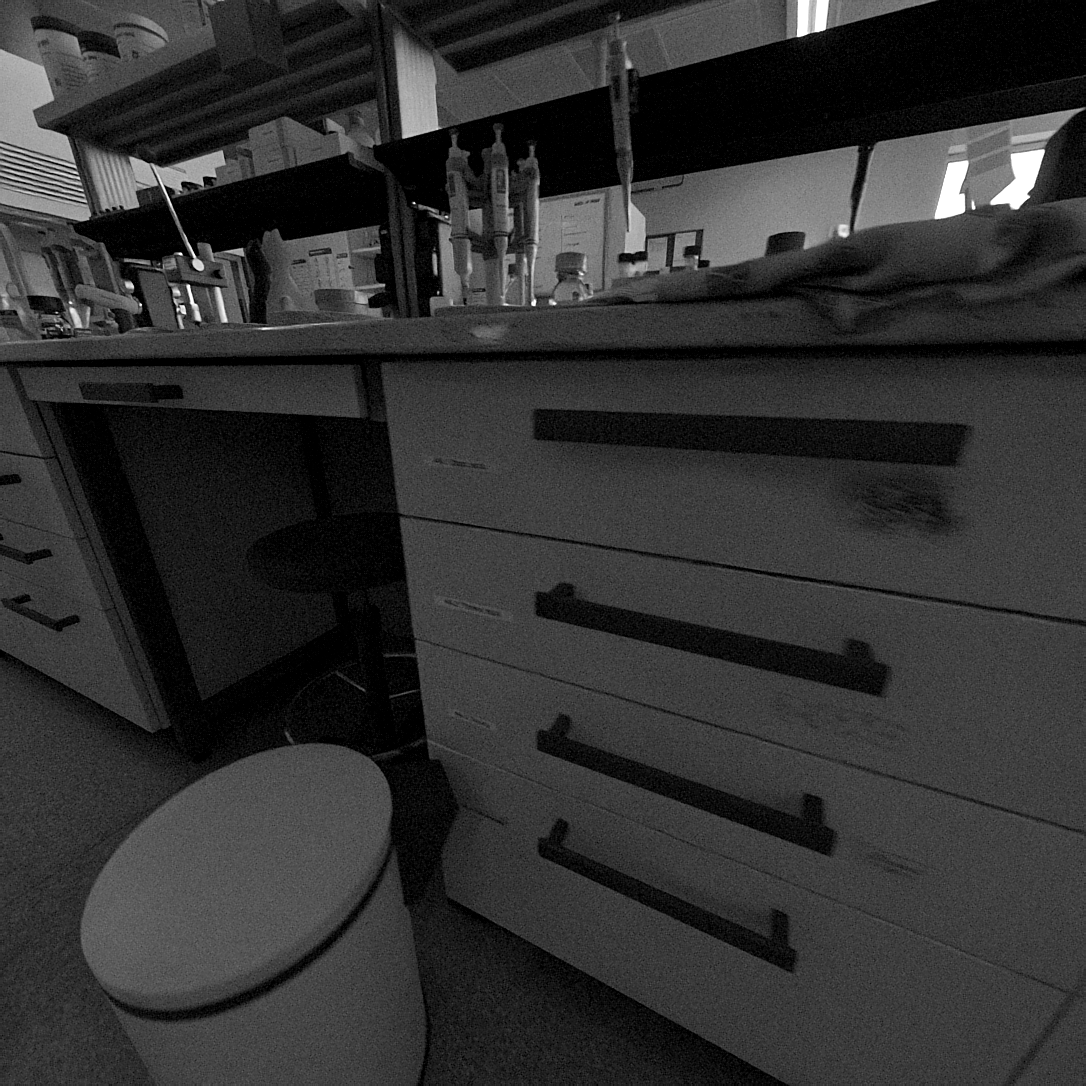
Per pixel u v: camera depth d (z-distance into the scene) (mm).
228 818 476
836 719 362
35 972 719
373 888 449
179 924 385
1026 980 366
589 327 305
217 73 1118
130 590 930
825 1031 474
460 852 656
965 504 283
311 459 1251
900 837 371
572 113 782
